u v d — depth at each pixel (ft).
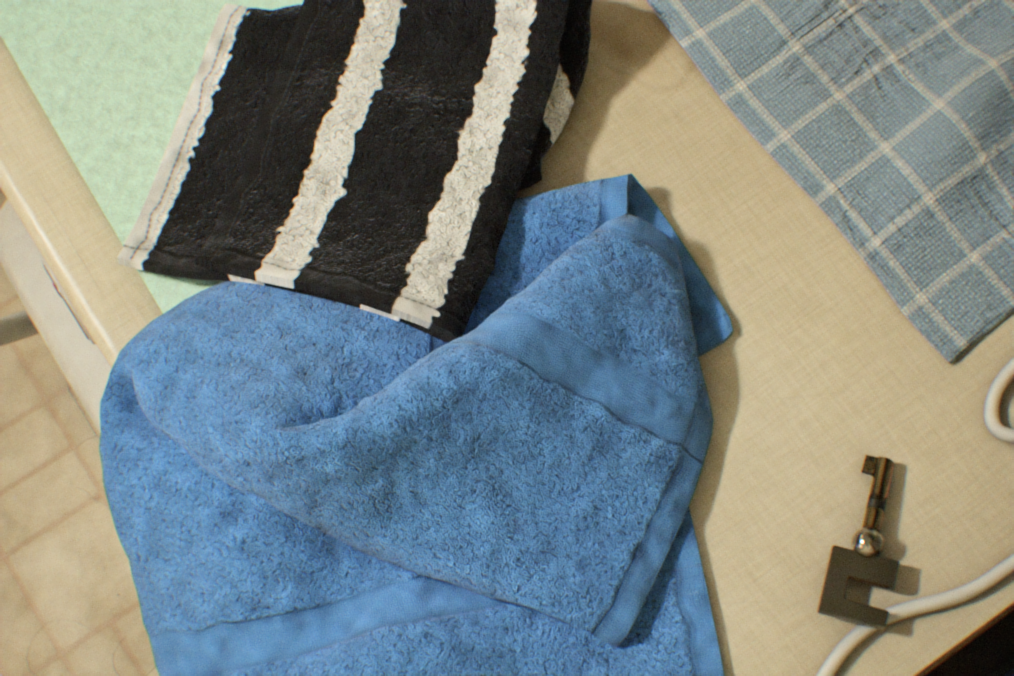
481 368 2.288
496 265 2.463
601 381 2.353
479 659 2.308
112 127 2.568
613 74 2.602
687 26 2.616
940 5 2.628
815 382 2.454
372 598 2.343
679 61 2.608
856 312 2.485
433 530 2.307
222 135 2.536
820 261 2.509
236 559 2.327
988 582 2.346
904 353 2.465
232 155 2.524
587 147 2.566
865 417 2.438
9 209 3.745
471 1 2.514
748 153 2.561
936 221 2.514
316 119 2.494
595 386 2.349
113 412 2.383
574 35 2.539
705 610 2.344
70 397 5.643
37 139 2.581
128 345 2.372
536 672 2.315
